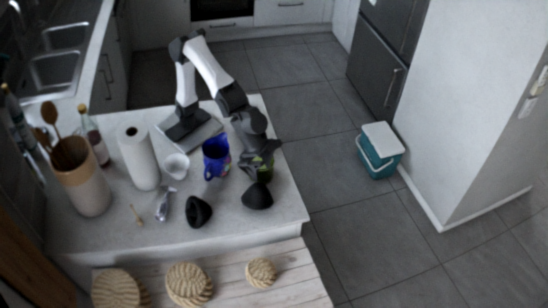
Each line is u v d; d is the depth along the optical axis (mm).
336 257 1900
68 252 763
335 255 1909
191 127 1281
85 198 839
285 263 1100
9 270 458
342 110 2917
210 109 1418
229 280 1001
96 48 1566
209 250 1055
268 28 3533
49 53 1442
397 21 2366
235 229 1027
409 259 1958
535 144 1975
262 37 3554
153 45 3064
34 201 761
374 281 1811
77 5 1871
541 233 2205
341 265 1863
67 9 1808
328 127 2737
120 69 2184
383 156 2252
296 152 2482
